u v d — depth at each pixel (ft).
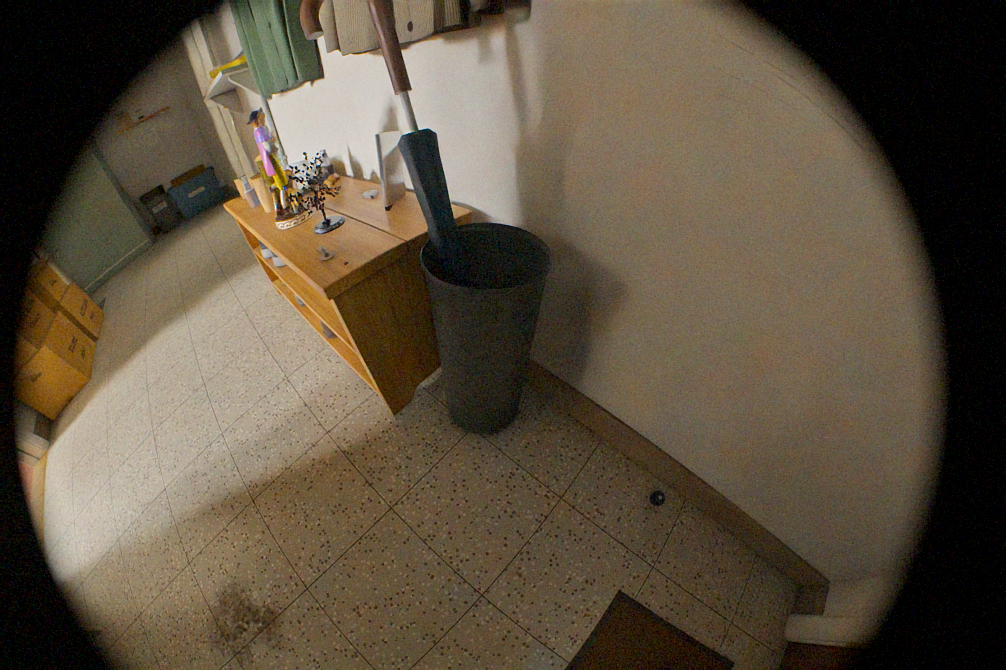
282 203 1.567
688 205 0.950
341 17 0.879
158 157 5.115
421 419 2.587
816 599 1.271
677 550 1.906
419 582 1.841
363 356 1.852
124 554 1.574
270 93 1.869
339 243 1.510
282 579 1.760
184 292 3.990
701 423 1.635
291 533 1.974
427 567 1.905
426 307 2.069
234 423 2.510
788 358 0.985
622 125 0.891
